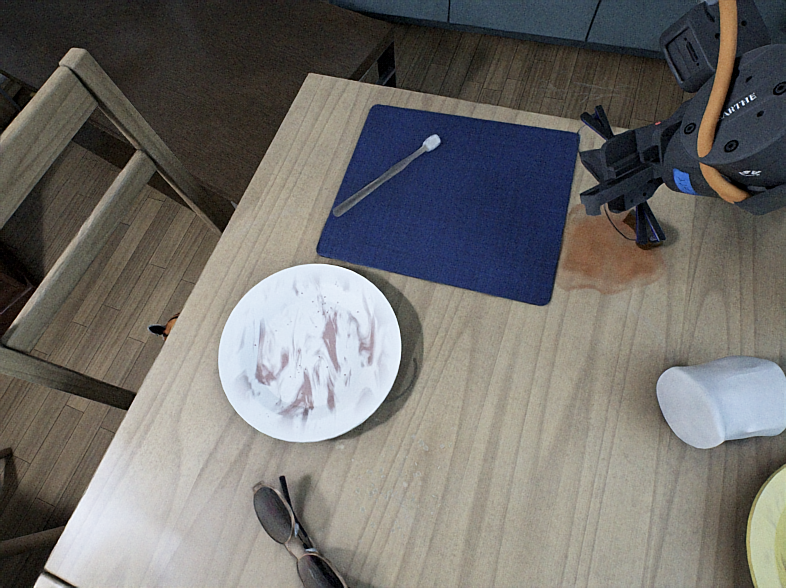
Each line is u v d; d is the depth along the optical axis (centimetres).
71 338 140.4
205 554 43.9
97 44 122.8
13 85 180.6
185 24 121.5
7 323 142.2
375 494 44.1
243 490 45.7
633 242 50.6
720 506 40.3
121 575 44.1
